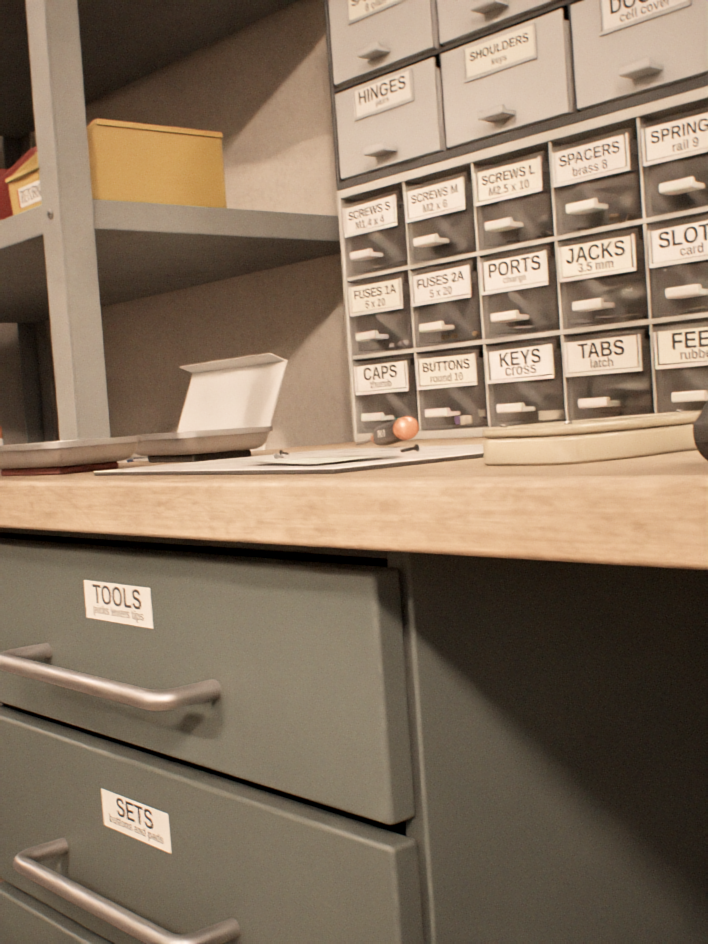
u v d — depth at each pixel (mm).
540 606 625
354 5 1122
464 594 588
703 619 723
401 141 1091
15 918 892
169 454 928
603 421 530
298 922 620
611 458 524
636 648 679
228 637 647
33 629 826
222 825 667
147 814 728
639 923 679
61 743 808
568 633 640
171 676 694
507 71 990
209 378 1365
